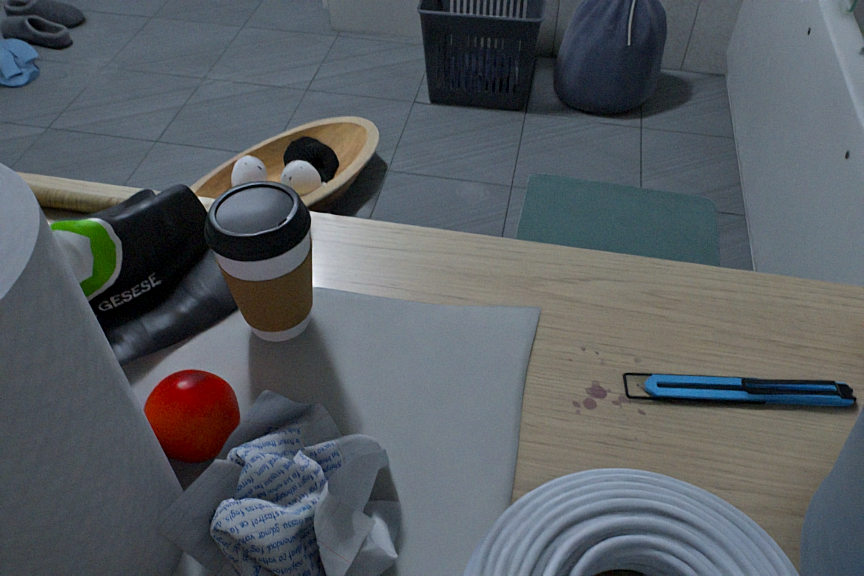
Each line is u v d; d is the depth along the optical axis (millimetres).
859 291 553
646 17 1940
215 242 443
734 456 458
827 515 366
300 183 1807
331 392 489
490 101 2133
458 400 485
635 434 469
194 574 407
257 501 380
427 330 525
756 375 500
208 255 560
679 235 1766
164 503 384
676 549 361
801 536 405
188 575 406
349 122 1920
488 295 550
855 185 1168
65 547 316
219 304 533
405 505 434
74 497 305
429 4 2083
